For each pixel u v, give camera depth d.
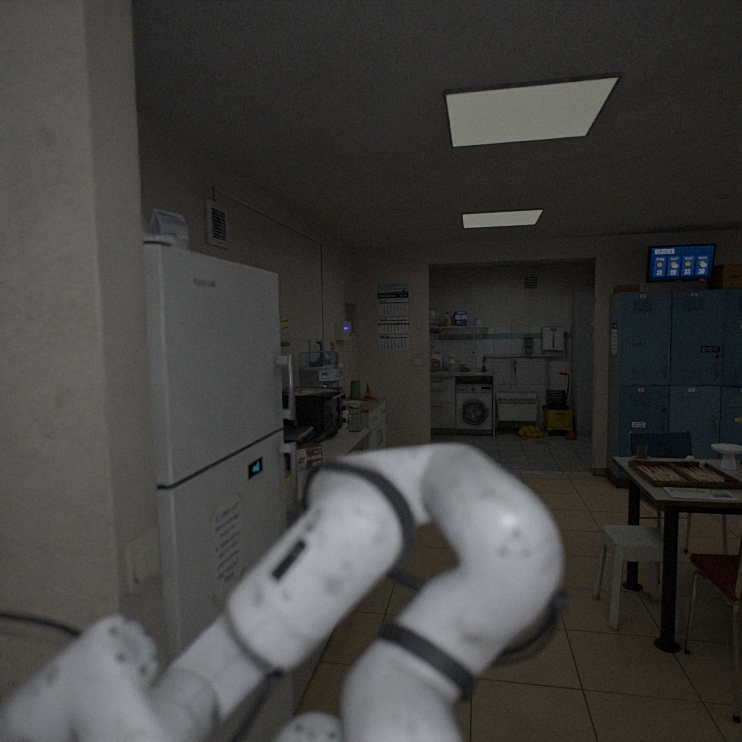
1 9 0.787
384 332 5.713
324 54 1.648
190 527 1.096
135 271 0.881
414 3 1.394
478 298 7.848
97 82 0.792
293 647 0.433
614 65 1.751
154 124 2.160
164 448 1.026
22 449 0.846
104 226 0.808
